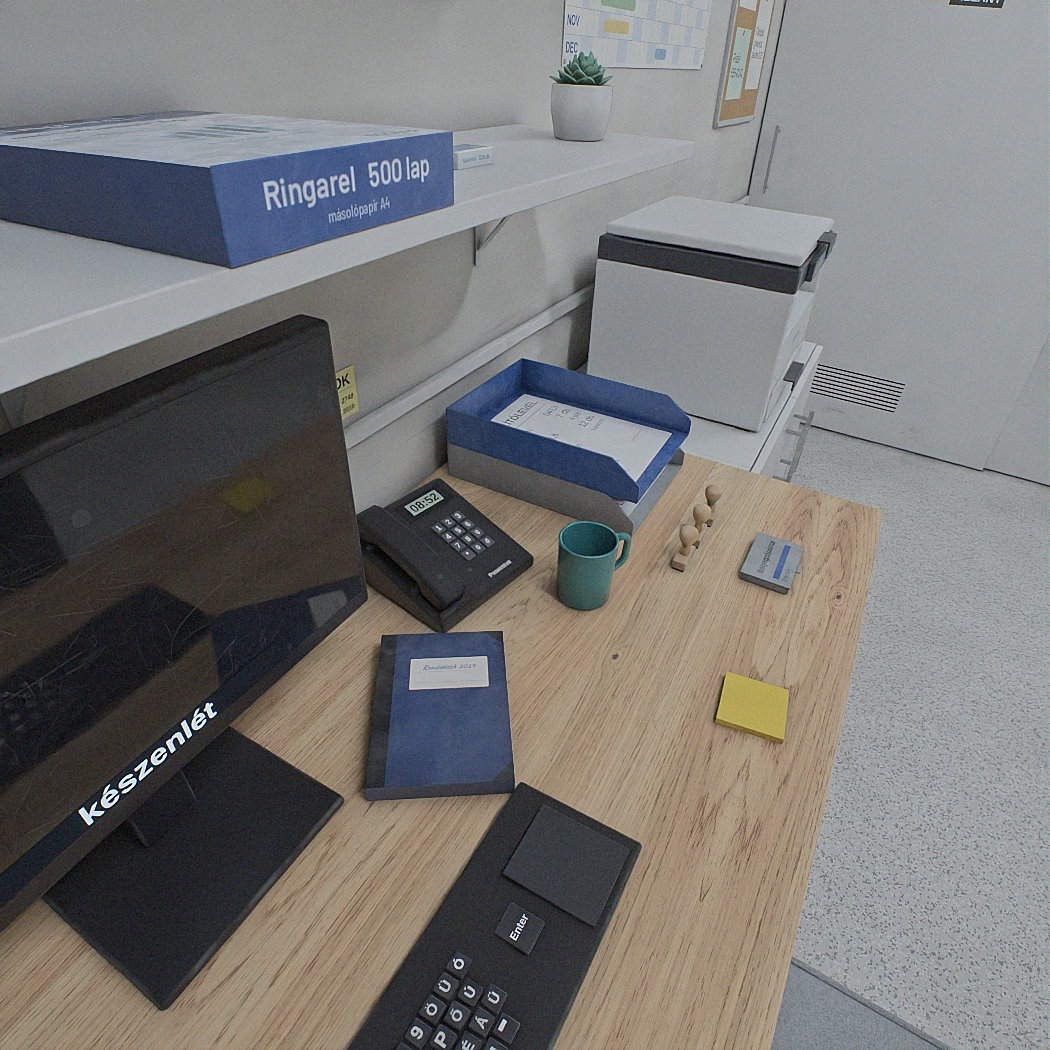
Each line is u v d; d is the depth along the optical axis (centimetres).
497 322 120.1
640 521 105.3
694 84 169.4
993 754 158.2
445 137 45.7
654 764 70.2
